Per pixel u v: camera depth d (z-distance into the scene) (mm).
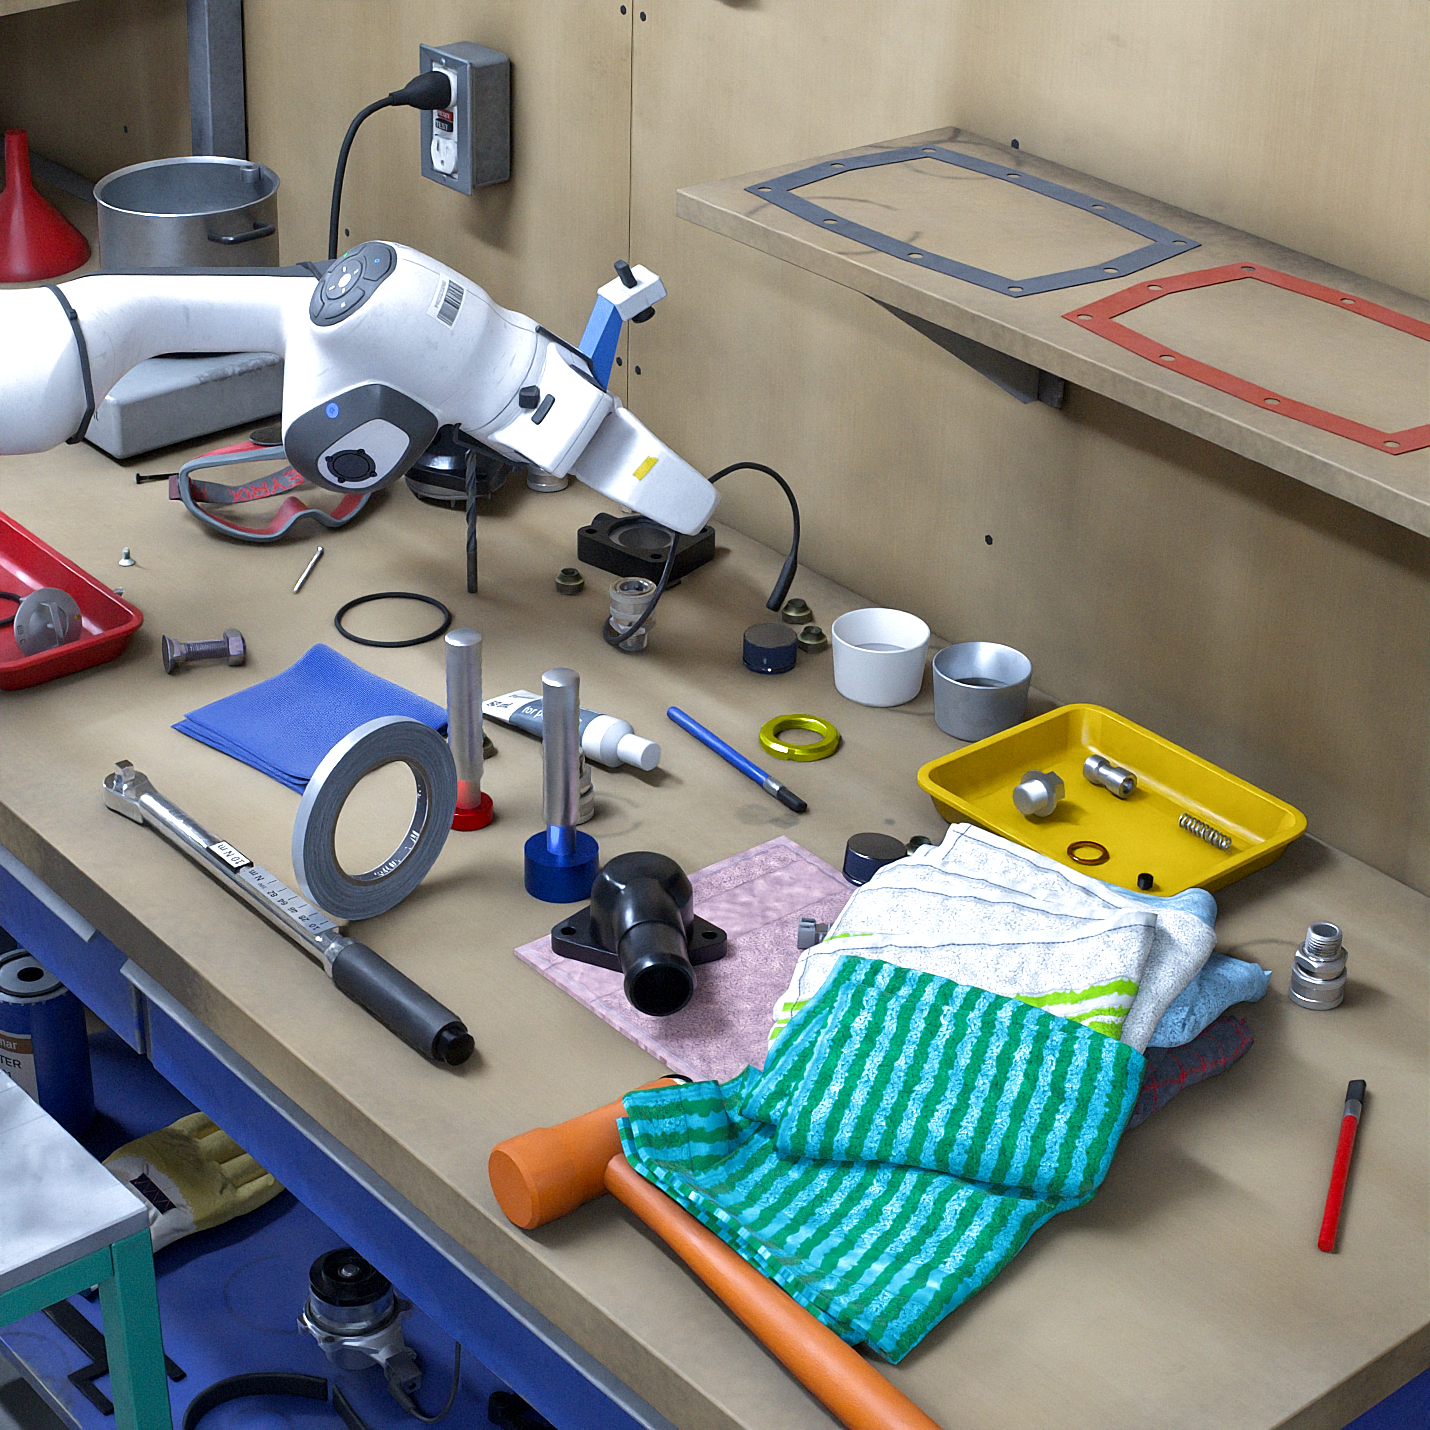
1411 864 1831
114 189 2440
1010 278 1686
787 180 1832
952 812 1869
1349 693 1830
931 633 2124
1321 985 1697
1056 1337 1446
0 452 1916
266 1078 1721
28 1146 1754
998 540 2047
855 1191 1519
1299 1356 1434
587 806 1874
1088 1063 1521
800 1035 1575
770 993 1705
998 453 2020
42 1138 1761
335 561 2207
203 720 1969
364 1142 1611
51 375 1884
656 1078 1635
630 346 2316
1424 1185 1558
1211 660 1918
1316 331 1627
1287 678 1869
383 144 2509
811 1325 1402
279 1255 2572
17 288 2663
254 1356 2451
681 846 1855
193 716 1974
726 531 2269
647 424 2329
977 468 2042
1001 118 1918
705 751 1963
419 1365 2449
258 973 1716
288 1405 2399
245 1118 1801
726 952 1739
